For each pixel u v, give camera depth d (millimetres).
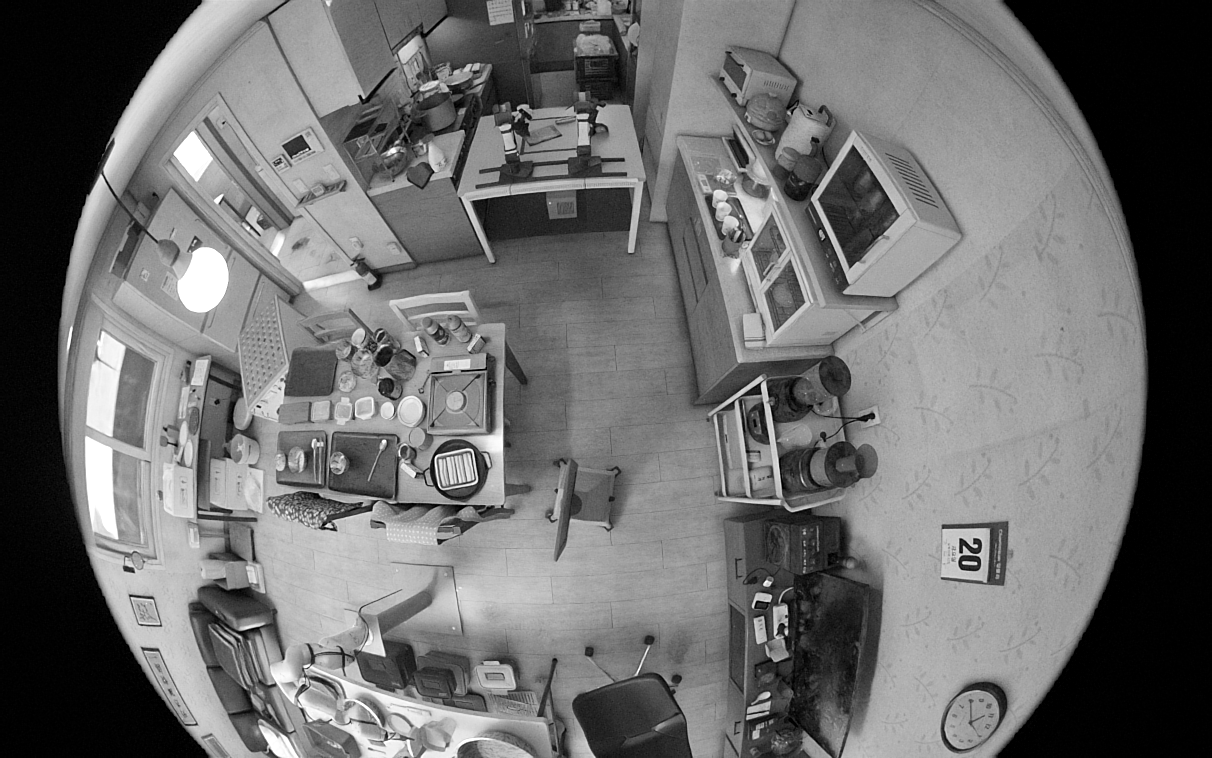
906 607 749
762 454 1587
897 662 678
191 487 1138
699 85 1460
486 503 1286
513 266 2484
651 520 1945
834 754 605
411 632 1657
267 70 618
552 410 2150
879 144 641
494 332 1515
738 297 1424
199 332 1307
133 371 841
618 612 1765
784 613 1324
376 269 2410
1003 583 356
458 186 1913
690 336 2276
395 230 2078
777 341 1285
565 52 3288
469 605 1752
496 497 1294
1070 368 245
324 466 1279
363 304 2398
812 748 906
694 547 1890
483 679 1479
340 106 1066
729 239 1411
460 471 1300
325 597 1668
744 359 1346
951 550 615
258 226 2850
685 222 1984
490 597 1776
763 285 1299
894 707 562
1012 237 391
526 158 1854
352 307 2391
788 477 1162
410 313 2364
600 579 1831
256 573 1577
